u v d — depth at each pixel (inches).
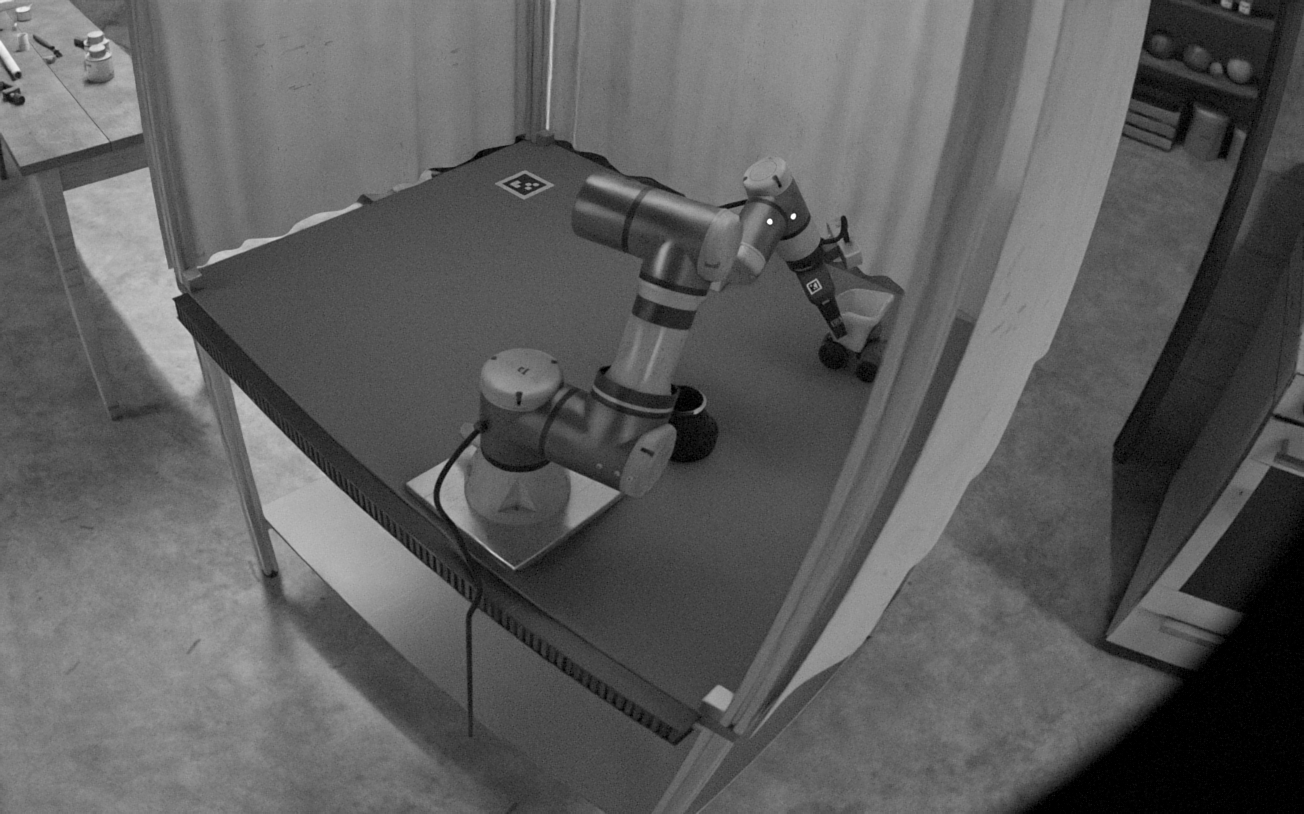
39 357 91.97
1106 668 43.54
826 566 20.50
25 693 47.44
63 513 69.47
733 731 24.65
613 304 54.39
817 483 38.27
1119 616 46.28
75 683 50.12
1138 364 83.05
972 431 23.11
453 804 43.70
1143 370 81.72
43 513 68.85
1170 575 41.14
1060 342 90.90
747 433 42.48
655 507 37.90
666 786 38.72
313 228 62.58
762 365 47.84
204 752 46.15
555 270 58.12
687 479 39.60
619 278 57.10
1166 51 136.29
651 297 34.13
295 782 44.64
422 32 67.46
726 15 60.80
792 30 57.57
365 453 41.70
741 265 40.16
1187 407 62.49
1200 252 102.60
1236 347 58.15
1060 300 42.82
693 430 40.30
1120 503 62.80
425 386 47.02
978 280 49.42
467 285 56.50
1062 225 25.86
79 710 47.39
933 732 44.07
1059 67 15.28
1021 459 73.50
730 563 33.92
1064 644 48.37
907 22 51.21
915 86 51.04
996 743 40.57
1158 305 93.20
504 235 62.26
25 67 91.09
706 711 25.64
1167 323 89.02
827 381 45.87
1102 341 89.13
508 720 45.35
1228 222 59.15
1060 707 41.58
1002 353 21.96
